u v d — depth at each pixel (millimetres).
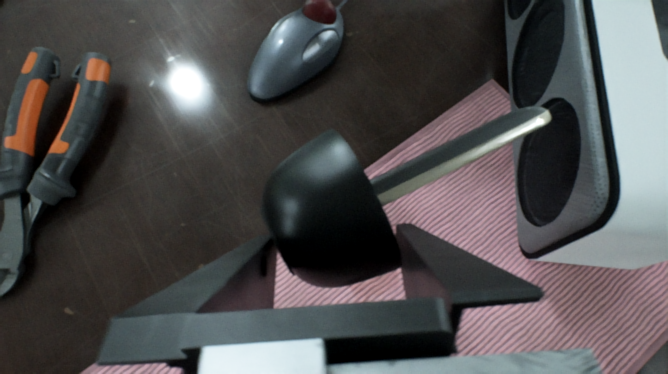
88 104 317
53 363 275
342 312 81
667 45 229
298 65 336
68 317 285
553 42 279
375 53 365
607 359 275
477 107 343
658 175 199
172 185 320
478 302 85
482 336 279
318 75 357
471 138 173
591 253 247
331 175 151
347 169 150
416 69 359
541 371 75
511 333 280
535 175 290
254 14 380
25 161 308
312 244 150
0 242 291
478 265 106
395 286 291
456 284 92
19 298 289
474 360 77
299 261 156
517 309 286
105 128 337
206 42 369
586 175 215
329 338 78
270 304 164
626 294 290
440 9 383
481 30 375
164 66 359
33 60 325
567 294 289
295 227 151
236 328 81
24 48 365
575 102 233
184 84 353
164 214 312
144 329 87
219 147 332
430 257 118
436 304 80
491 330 281
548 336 279
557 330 281
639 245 225
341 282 162
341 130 338
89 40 369
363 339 78
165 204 314
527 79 314
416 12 382
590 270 295
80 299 289
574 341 278
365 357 85
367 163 327
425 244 135
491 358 77
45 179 296
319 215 148
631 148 204
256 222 310
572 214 224
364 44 369
